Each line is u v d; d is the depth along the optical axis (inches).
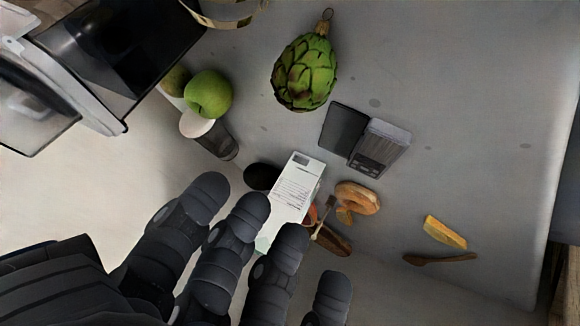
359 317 33.39
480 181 13.12
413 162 14.38
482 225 16.20
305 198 18.13
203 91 15.24
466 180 13.54
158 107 27.04
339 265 38.95
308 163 19.32
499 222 15.15
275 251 5.62
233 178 34.59
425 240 21.97
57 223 22.25
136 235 26.67
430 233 19.10
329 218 29.38
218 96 15.58
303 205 17.90
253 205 5.63
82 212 23.35
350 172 18.63
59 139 21.82
